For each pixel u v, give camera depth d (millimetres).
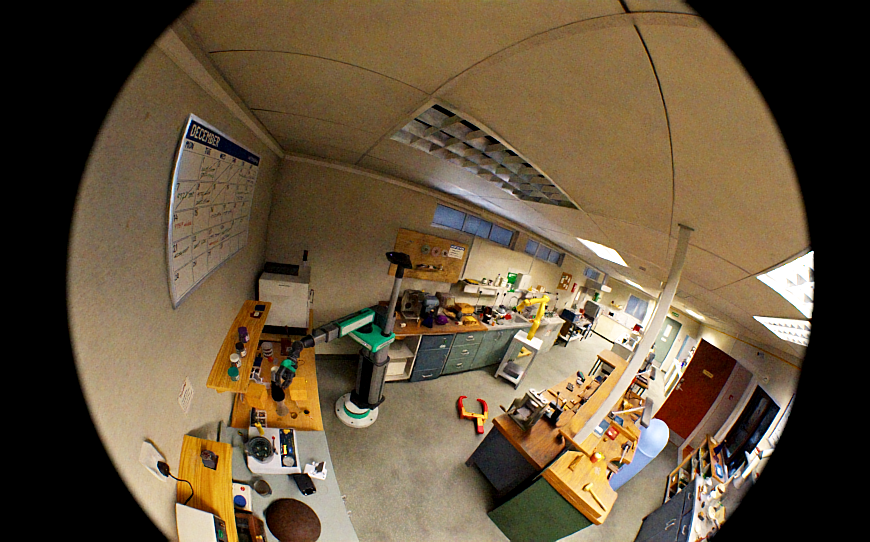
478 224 3001
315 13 137
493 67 317
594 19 82
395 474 1408
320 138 1121
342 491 1074
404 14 181
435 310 2905
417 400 2451
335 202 2003
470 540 849
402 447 1730
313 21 161
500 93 415
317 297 2266
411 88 484
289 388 1081
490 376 3347
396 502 1130
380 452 1598
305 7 109
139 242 155
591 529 737
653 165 356
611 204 827
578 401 1837
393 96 547
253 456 472
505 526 929
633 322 6386
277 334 1611
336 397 2067
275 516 310
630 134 312
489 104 488
